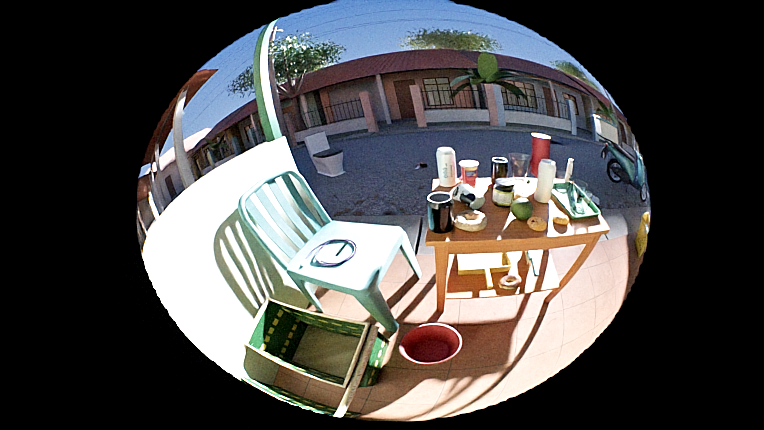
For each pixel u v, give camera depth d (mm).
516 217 532
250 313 602
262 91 673
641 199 964
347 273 697
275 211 772
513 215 540
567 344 382
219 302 462
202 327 280
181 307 228
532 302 784
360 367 408
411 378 542
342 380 454
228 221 611
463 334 741
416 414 224
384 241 828
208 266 474
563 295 729
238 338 449
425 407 299
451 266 932
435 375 539
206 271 457
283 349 619
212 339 284
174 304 189
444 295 758
